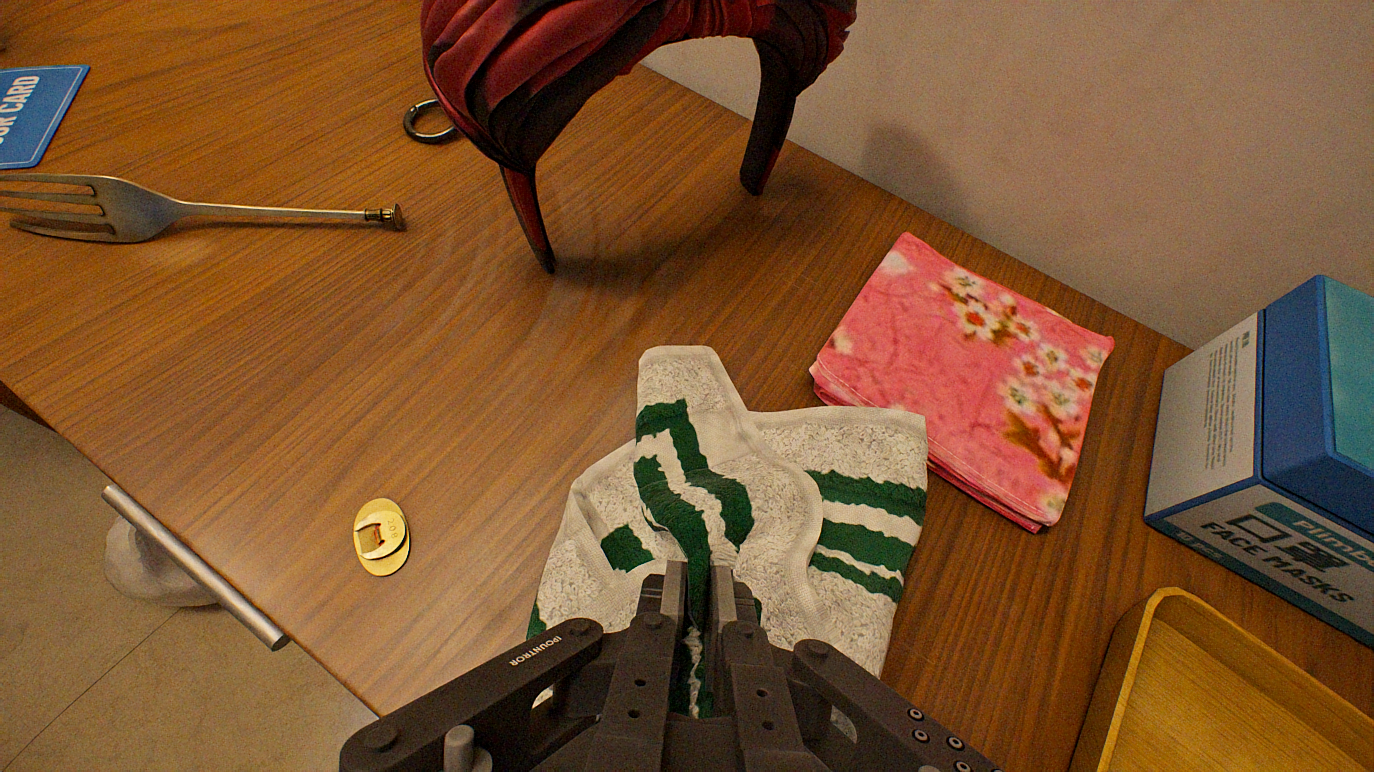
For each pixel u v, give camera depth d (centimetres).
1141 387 28.8
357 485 21.1
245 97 31.2
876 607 18.2
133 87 30.5
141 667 92.0
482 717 10.7
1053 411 25.6
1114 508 24.9
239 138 29.6
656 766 8.9
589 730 10.7
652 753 9.1
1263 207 25.9
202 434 21.4
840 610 17.8
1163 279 30.4
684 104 36.2
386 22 36.6
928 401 24.9
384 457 21.8
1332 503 19.4
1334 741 20.2
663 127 34.7
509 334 25.5
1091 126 27.4
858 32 30.3
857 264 30.7
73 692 89.2
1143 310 32.1
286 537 19.9
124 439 20.9
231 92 31.3
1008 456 23.9
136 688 90.5
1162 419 27.2
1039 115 28.3
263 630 25.9
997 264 32.2
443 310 25.7
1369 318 21.9
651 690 11.0
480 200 29.5
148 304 23.9
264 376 22.9
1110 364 29.3
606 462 22.3
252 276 25.3
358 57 34.4
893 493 20.1
